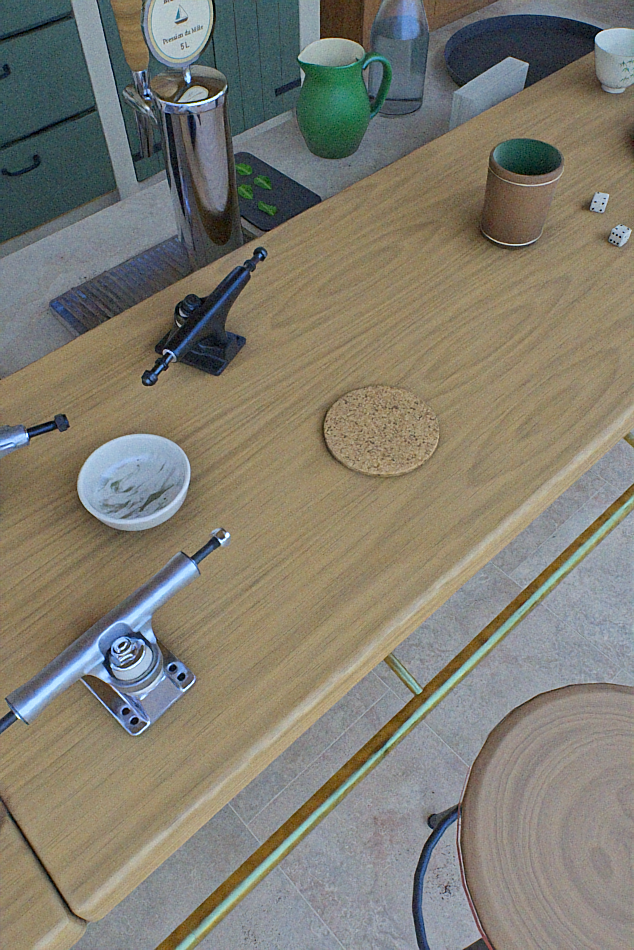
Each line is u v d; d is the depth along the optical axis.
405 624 0.550
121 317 0.744
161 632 0.541
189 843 1.446
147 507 0.598
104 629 0.467
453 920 1.361
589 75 1.020
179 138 0.734
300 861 1.423
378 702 1.604
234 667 0.524
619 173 0.879
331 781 1.302
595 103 0.975
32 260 1.089
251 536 0.589
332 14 3.234
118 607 0.478
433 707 1.385
